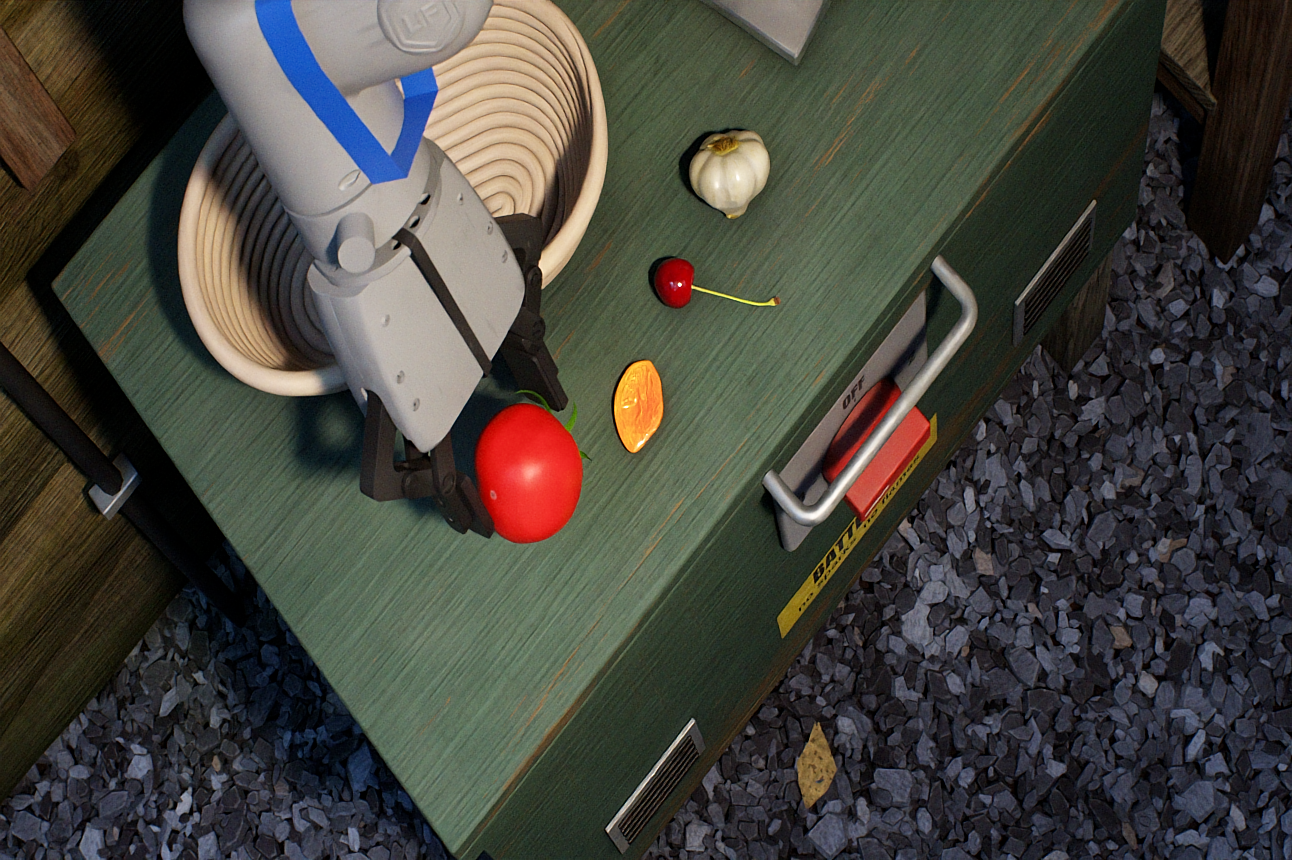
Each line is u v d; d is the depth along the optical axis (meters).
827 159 1.322
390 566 1.296
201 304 1.260
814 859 1.844
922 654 1.891
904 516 1.685
